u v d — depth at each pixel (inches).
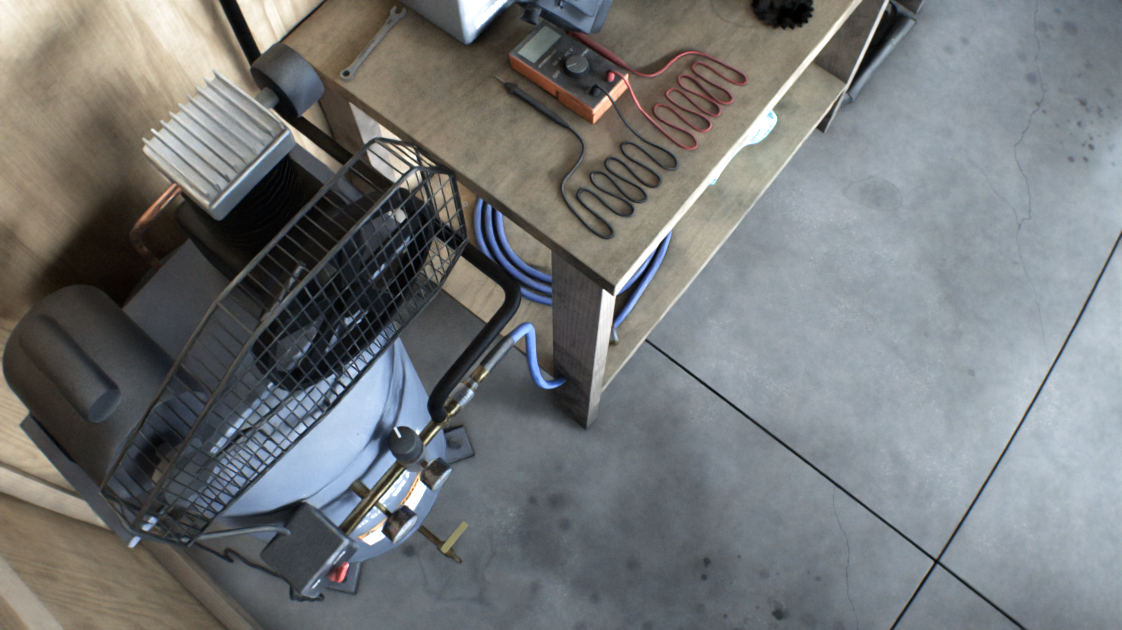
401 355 51.44
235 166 33.47
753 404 80.12
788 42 50.80
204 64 47.28
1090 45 93.57
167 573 71.12
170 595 65.86
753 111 49.23
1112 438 78.36
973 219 86.04
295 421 43.95
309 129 51.41
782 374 81.00
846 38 76.53
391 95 49.78
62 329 35.98
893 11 94.59
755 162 78.49
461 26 48.92
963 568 74.83
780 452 78.64
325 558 44.16
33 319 35.45
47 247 45.44
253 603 74.64
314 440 44.51
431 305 83.53
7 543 46.21
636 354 81.78
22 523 51.37
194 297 44.20
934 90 91.11
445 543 71.93
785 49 50.64
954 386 80.38
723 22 51.27
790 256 84.82
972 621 73.25
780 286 83.82
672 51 50.58
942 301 83.18
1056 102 90.81
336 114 57.57
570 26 48.20
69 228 46.08
